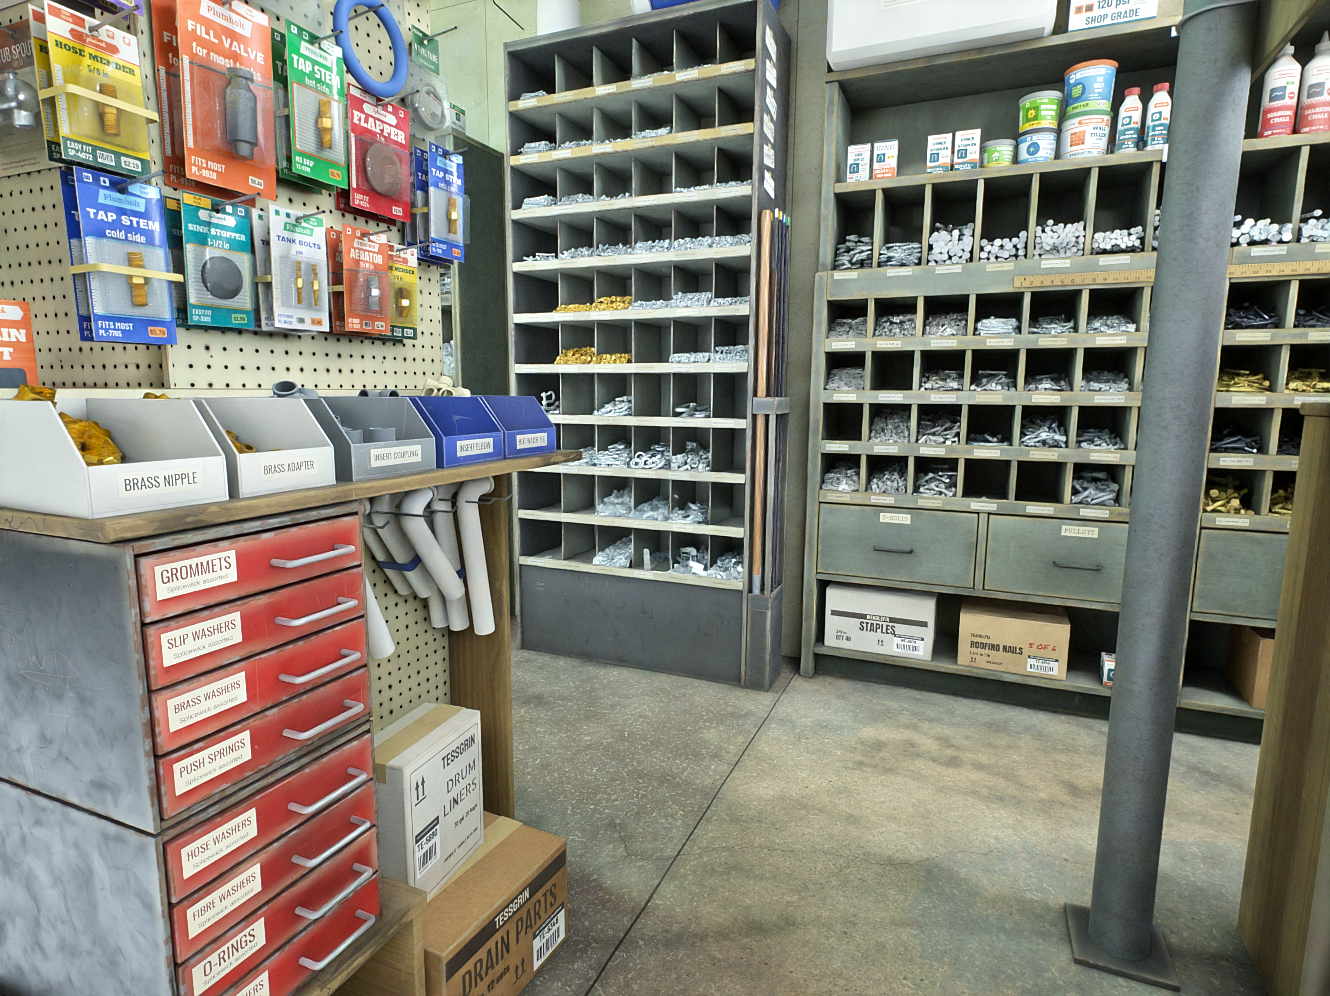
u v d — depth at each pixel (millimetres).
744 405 2572
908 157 2434
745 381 2559
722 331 2416
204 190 993
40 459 652
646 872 1475
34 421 648
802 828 1626
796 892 1419
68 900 728
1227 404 1920
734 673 2398
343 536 823
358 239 1151
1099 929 1270
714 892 1418
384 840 1067
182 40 905
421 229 1320
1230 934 1321
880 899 1402
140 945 687
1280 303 1896
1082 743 2028
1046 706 2236
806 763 1908
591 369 2446
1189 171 1075
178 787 667
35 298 1109
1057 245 2074
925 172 2420
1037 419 2327
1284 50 1910
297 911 795
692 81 2197
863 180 2257
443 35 2903
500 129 2857
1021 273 2067
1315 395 1847
